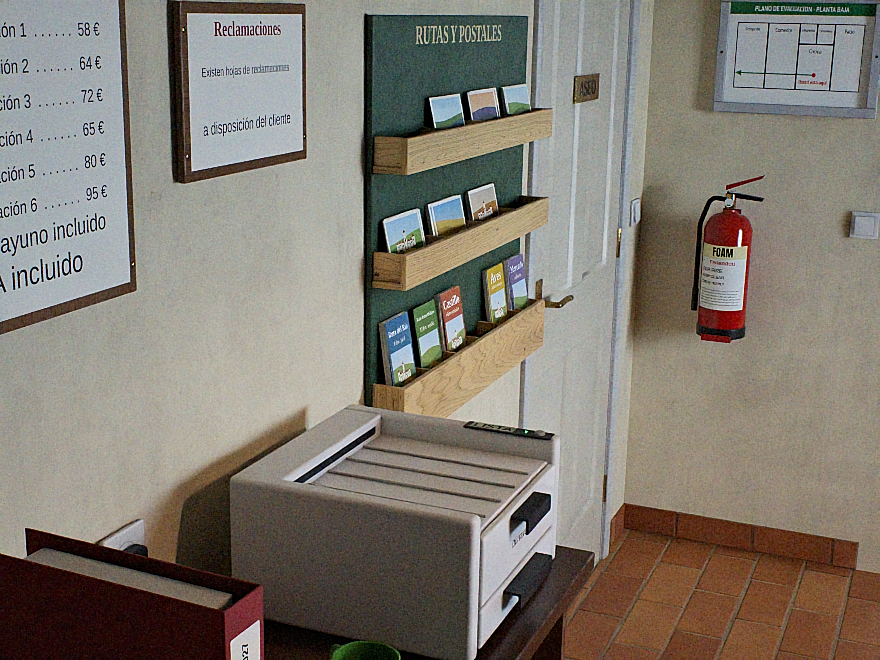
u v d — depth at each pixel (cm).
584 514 383.3
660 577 396.4
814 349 394.6
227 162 170.8
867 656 349.9
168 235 162.8
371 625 166.2
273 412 194.1
